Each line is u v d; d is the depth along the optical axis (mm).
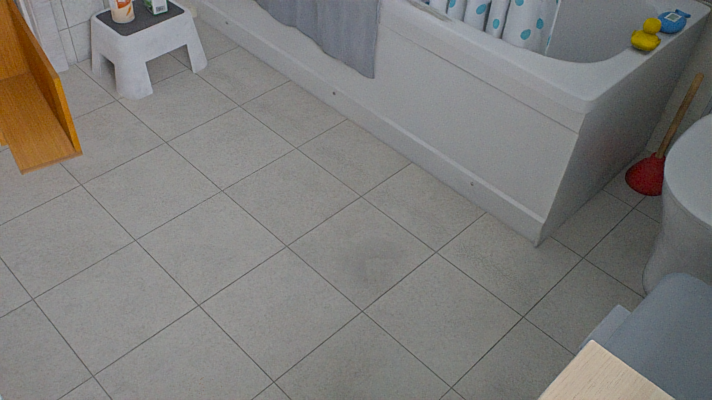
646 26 1695
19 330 1663
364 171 2147
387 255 1900
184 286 1786
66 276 1789
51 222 1923
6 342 1638
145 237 1901
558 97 1598
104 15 2324
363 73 2056
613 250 1959
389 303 1781
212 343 1666
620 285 1867
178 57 2551
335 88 2258
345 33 2022
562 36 2216
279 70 2504
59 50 2391
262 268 1843
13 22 2259
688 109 2124
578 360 715
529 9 1657
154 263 1836
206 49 2600
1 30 2253
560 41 2228
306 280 1822
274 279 1818
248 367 1623
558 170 1734
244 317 1726
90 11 2408
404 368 1644
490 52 1682
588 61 2165
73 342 1647
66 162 2105
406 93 2020
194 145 2194
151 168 2105
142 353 1636
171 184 2059
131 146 2174
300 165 2152
